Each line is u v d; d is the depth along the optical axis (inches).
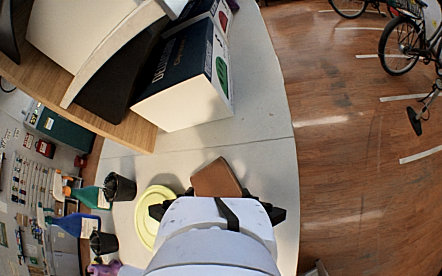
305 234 32.56
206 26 12.62
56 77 7.68
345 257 24.13
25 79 4.93
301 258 30.05
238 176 12.03
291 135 11.33
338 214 30.45
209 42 12.01
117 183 14.58
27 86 5.23
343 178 33.32
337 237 27.97
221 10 17.92
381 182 26.71
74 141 93.74
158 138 17.98
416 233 12.11
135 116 15.70
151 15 3.72
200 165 13.96
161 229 3.77
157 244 3.40
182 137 16.24
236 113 14.37
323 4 59.35
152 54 15.57
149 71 13.77
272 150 11.60
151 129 17.67
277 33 64.47
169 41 14.94
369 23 41.28
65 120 87.12
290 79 52.11
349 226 27.50
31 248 37.57
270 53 15.42
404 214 18.37
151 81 12.59
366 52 39.69
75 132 95.22
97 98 9.18
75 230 13.65
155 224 11.86
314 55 50.91
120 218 16.20
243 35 18.83
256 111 13.51
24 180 54.31
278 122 12.21
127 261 13.24
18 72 4.14
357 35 43.59
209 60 11.15
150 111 13.49
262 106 13.42
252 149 12.37
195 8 17.08
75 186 99.46
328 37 50.58
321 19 55.89
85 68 5.42
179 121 15.23
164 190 13.05
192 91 11.24
